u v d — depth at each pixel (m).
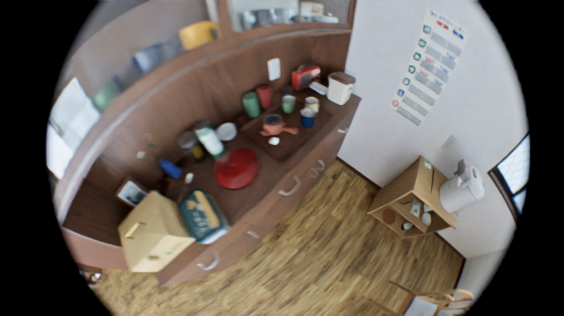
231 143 0.636
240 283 0.839
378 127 0.940
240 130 0.655
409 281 0.679
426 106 0.567
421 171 0.675
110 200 0.274
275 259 0.989
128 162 0.351
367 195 1.299
